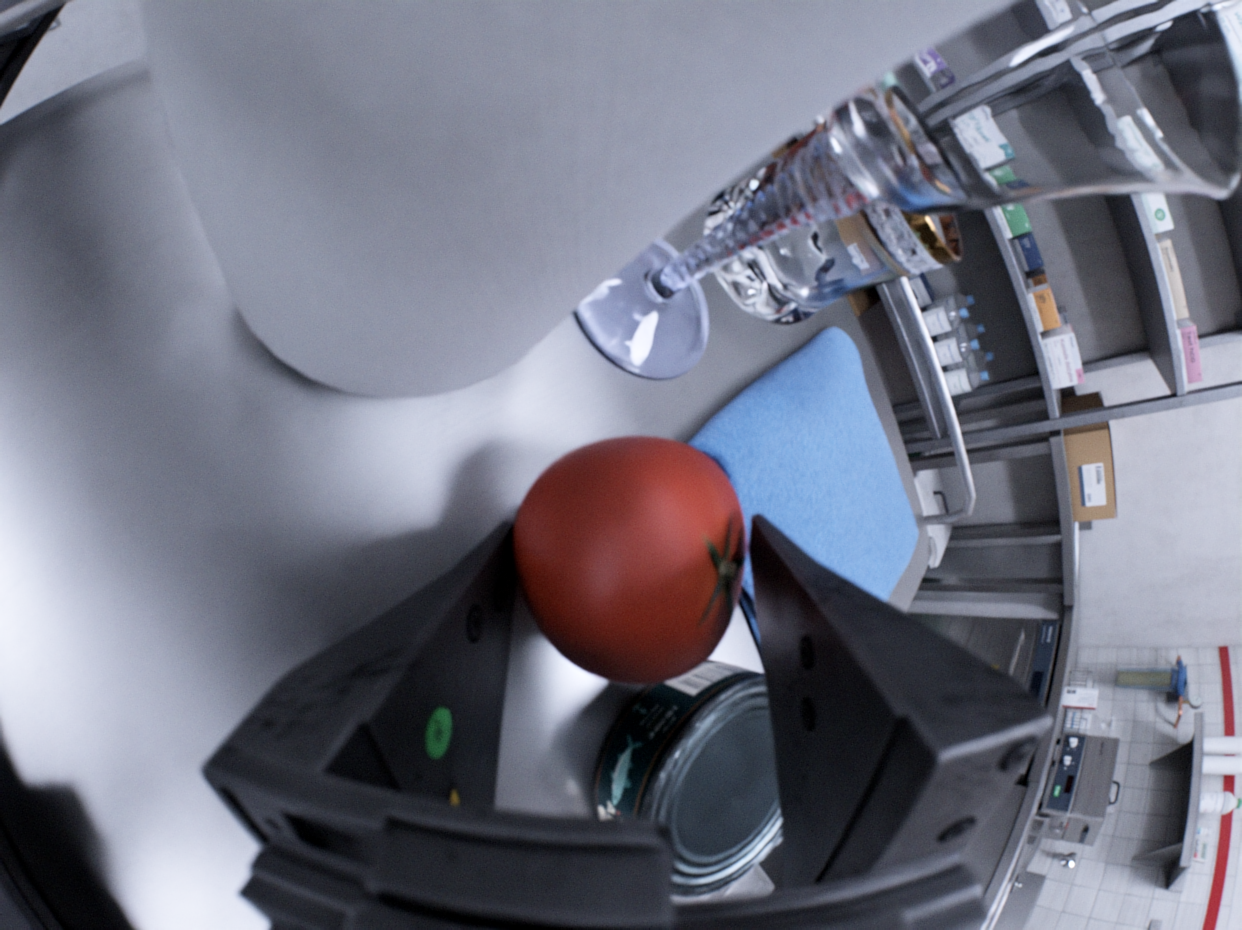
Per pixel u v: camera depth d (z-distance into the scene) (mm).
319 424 104
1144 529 944
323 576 101
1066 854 645
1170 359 553
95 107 59
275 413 98
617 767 122
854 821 51
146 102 70
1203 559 741
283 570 95
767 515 172
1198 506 737
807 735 70
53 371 61
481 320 64
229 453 91
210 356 89
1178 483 794
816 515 192
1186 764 519
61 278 61
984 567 1456
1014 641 1055
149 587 74
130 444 75
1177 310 497
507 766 118
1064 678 815
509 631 105
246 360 95
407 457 116
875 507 225
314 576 99
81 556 64
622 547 85
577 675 134
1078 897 507
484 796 79
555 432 141
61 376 63
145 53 413
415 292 51
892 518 235
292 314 57
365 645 63
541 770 123
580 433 146
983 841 619
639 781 112
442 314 58
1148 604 970
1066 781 696
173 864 58
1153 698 818
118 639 67
